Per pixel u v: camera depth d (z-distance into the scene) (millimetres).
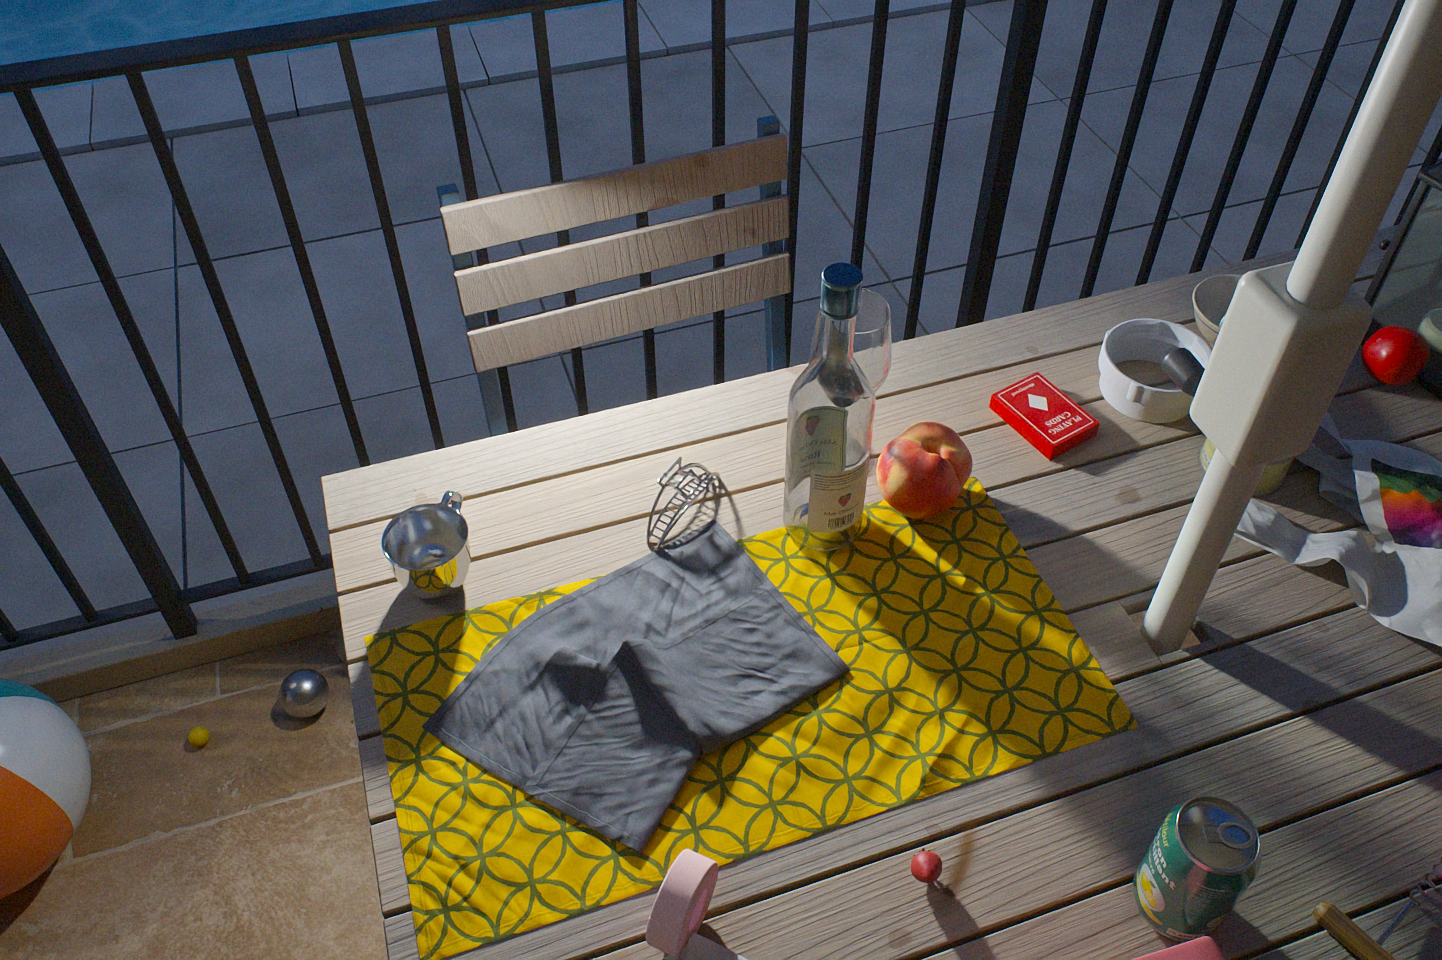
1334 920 873
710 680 1029
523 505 1173
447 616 1079
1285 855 925
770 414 1263
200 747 1807
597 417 1259
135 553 1723
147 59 1265
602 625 1071
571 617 1077
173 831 1714
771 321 1603
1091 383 1297
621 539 1143
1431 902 900
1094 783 972
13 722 1545
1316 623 1077
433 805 951
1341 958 871
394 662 1045
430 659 1047
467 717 1006
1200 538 972
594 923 887
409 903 897
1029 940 879
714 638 1060
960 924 887
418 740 992
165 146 1345
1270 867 918
